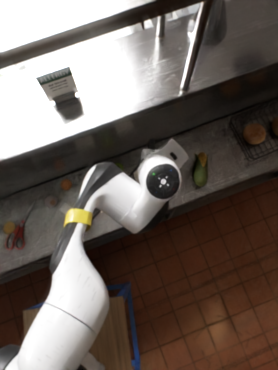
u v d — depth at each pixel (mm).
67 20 540
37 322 524
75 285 545
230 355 1982
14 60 556
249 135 1298
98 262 2121
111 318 1176
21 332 2025
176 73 1053
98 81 1049
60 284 551
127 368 1137
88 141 1093
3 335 2023
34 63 1397
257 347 1991
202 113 1243
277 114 1366
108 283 2090
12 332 2026
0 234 1264
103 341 1158
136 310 2049
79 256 574
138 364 1782
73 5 547
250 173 1312
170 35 1087
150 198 626
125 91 1039
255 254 2125
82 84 1047
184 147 1341
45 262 1766
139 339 2008
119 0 549
